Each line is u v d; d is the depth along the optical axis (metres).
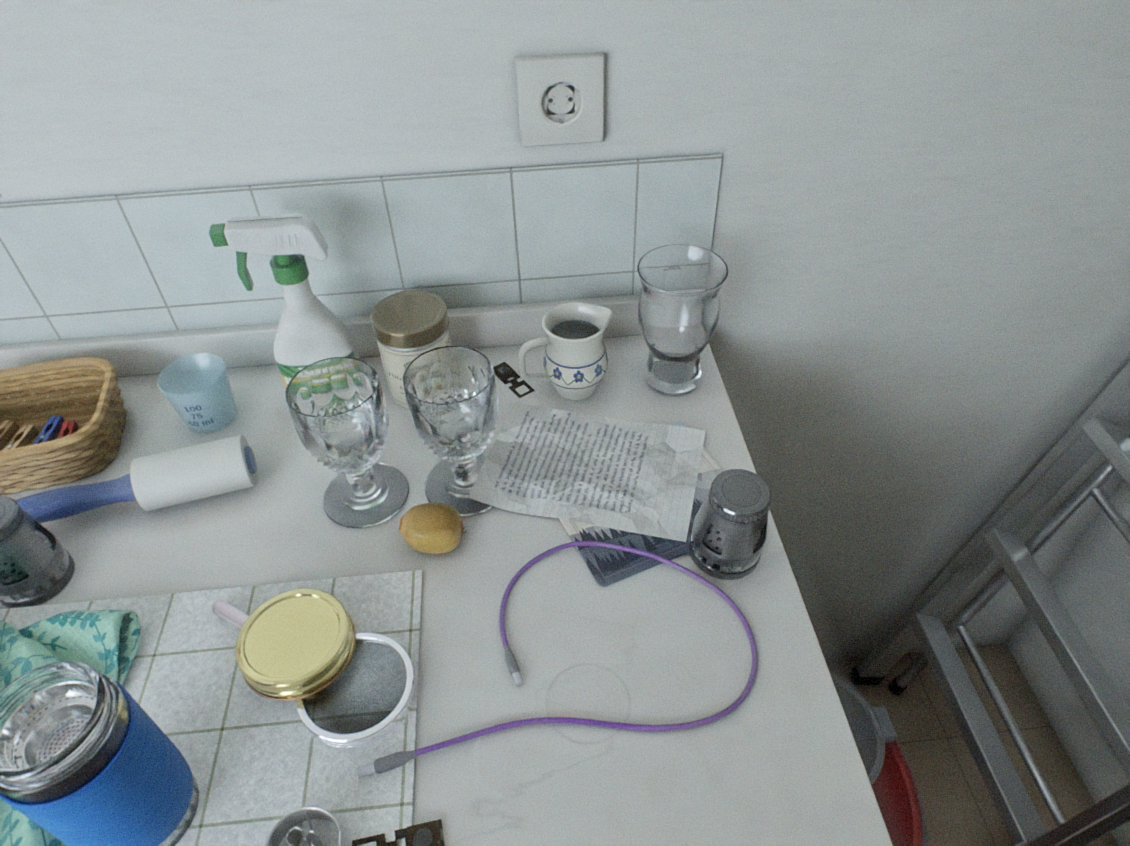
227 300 0.858
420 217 0.812
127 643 0.636
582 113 0.745
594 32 0.705
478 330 0.903
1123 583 1.277
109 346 0.868
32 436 0.821
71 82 0.691
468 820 0.544
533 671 0.624
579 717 0.596
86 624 0.634
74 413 0.850
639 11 0.697
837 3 0.708
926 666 1.586
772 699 0.602
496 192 0.800
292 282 0.735
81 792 0.440
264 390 0.877
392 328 0.782
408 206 0.802
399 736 0.585
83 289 0.831
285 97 0.718
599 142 0.778
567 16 0.694
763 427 1.091
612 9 0.693
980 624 1.553
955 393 1.081
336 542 0.721
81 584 0.694
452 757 0.576
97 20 0.659
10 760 0.449
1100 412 1.049
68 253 0.800
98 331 0.869
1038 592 1.133
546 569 0.694
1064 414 1.135
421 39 0.695
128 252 0.806
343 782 0.561
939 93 0.777
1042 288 0.965
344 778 0.564
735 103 0.764
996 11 0.727
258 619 0.622
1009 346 1.029
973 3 0.720
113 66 0.685
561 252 0.858
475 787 0.560
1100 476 1.115
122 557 0.715
